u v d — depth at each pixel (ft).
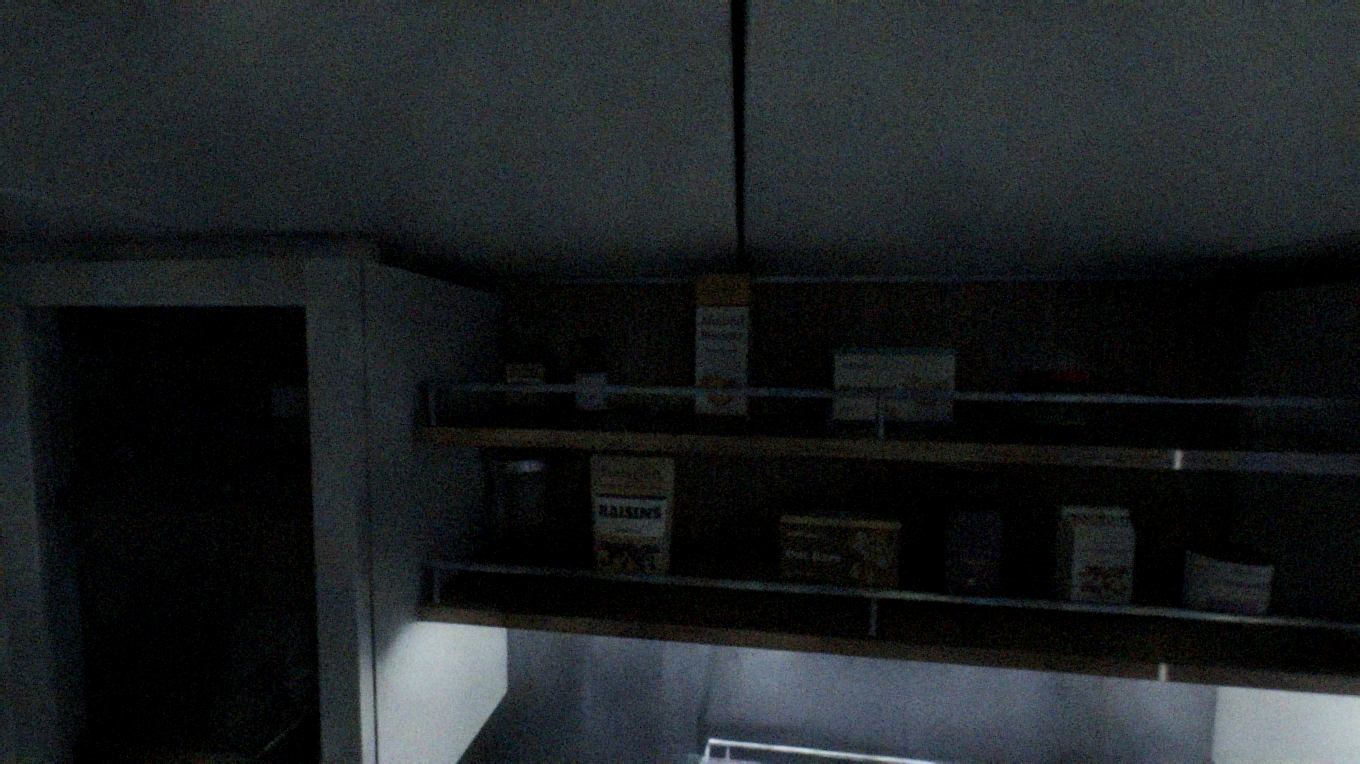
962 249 1.872
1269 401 1.618
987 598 1.770
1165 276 2.306
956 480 2.026
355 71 0.748
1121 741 2.439
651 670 2.713
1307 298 2.028
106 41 0.683
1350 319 1.883
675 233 1.685
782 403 2.543
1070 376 1.927
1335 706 1.907
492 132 0.945
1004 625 1.914
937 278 2.428
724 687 2.668
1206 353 2.294
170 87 0.799
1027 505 2.430
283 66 0.737
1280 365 2.125
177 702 2.375
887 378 2.065
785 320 2.516
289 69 0.745
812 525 2.151
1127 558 1.985
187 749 2.034
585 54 0.699
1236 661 1.698
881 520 2.113
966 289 2.403
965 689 2.515
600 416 2.366
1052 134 0.926
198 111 0.877
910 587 2.227
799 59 0.705
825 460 2.535
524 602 2.050
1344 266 2.105
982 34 0.647
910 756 2.570
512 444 1.921
